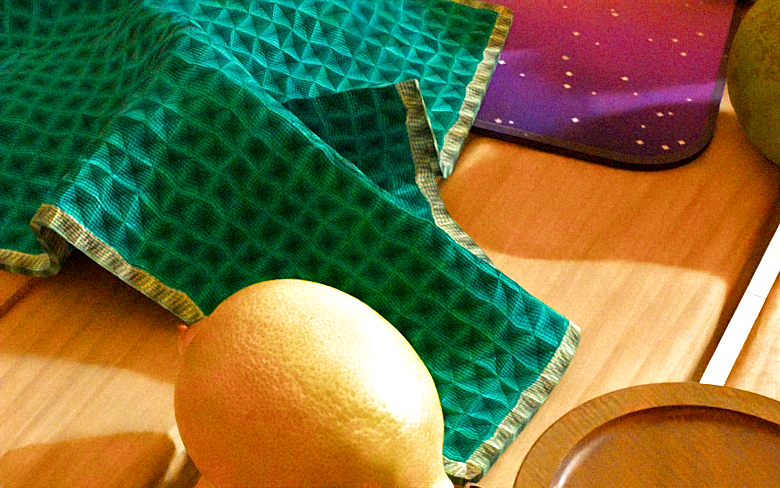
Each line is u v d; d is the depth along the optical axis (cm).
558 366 38.8
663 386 26.2
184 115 38.8
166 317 40.1
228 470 33.0
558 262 42.7
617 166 45.8
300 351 32.6
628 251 43.2
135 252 38.8
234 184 38.9
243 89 38.8
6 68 44.5
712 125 47.3
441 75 47.7
